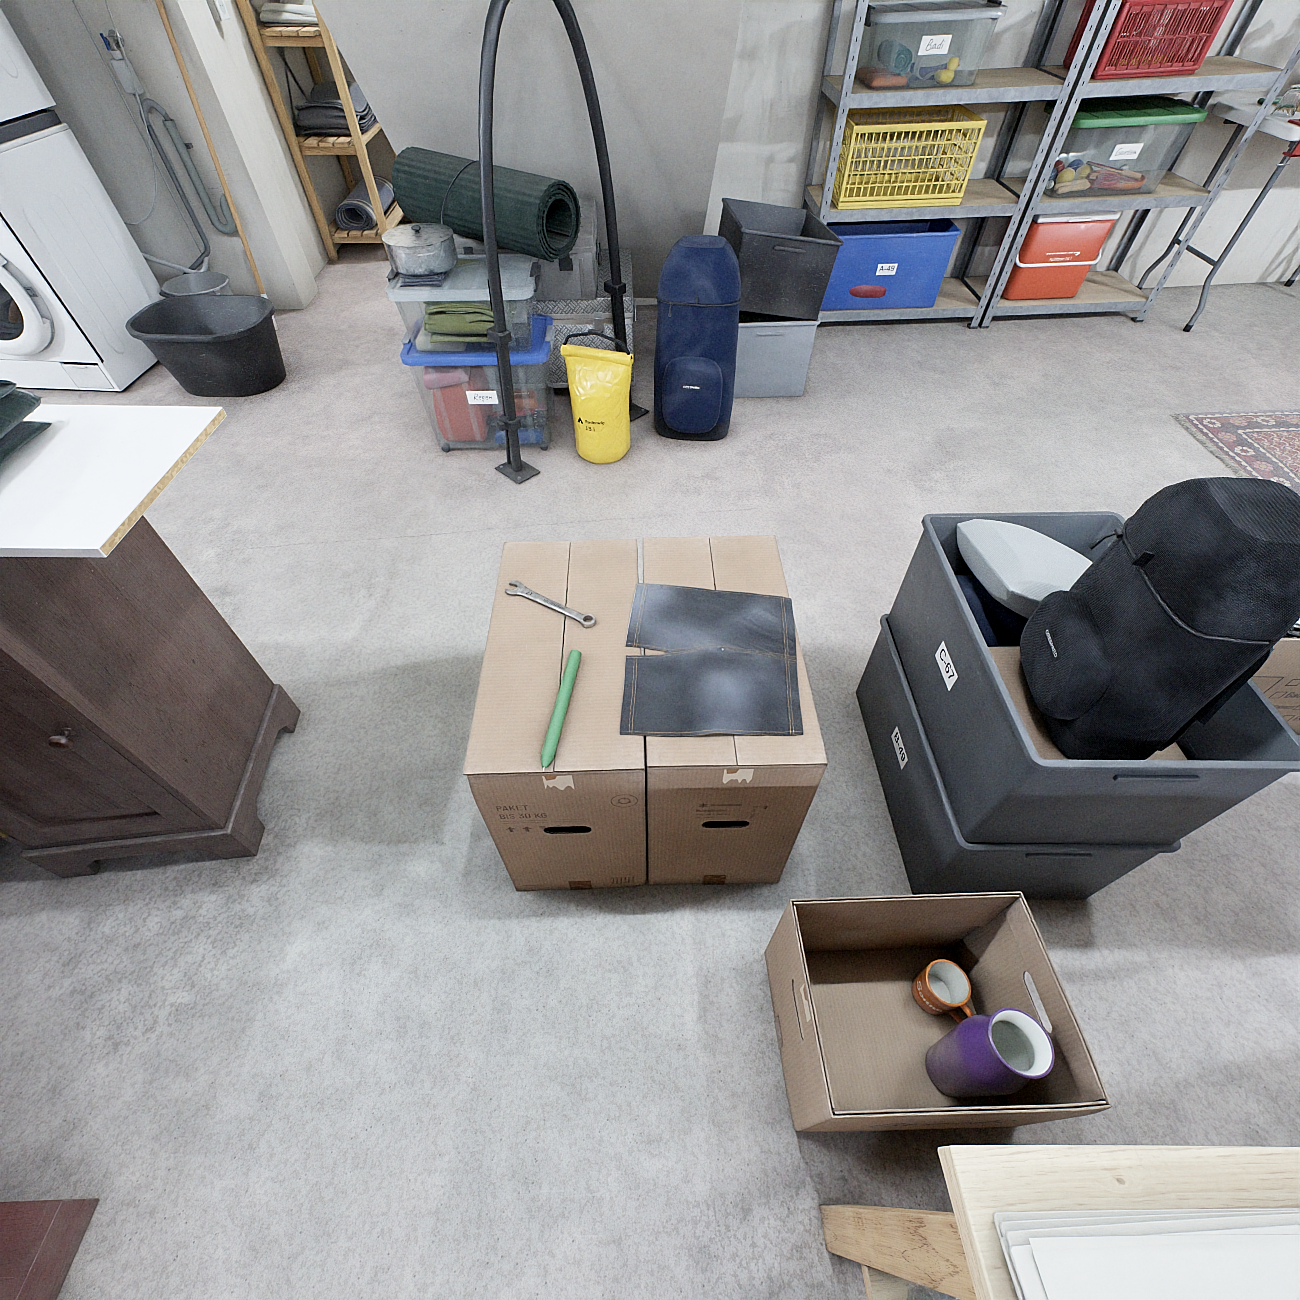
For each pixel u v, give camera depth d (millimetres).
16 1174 1123
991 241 3299
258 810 1551
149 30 2674
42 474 934
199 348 2662
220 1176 1112
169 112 2864
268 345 2805
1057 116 2606
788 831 1208
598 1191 1089
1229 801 1025
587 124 2226
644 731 1054
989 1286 445
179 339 2613
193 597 1349
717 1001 1269
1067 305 3156
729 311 2213
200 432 1009
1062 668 1025
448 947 1341
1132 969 1304
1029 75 2671
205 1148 1137
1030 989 1280
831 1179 1096
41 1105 1184
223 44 3015
